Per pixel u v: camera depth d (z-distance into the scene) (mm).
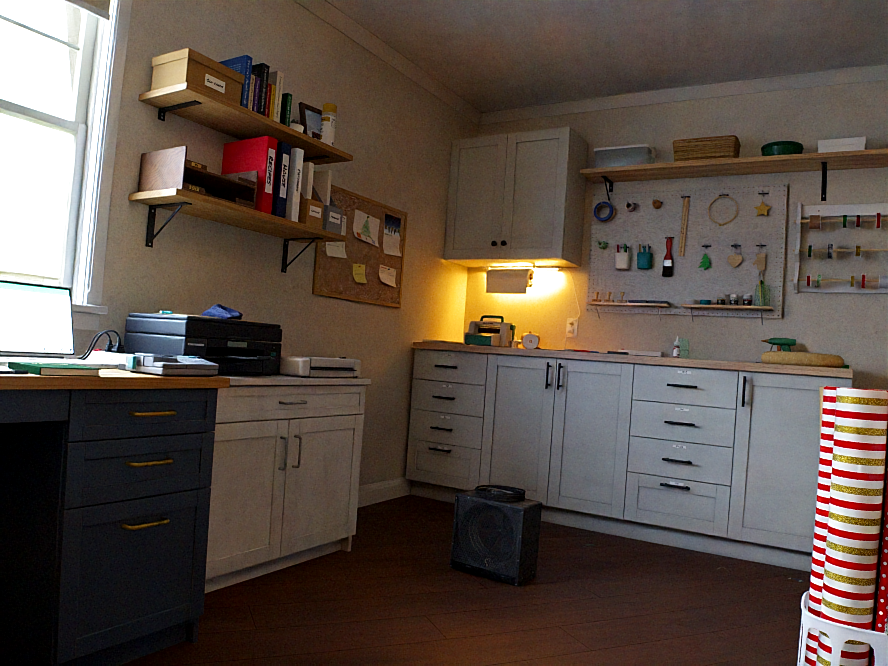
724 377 3016
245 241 2792
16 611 1541
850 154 3099
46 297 1904
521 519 2463
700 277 3638
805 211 3388
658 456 3148
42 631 1477
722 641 2056
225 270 2709
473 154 4092
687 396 3096
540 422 3475
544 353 3450
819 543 1080
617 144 3948
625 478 3222
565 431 3402
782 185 3445
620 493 3230
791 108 3463
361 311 3487
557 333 4079
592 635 2055
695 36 3120
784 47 3138
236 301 2767
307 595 2227
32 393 1388
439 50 3497
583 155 3979
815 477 2806
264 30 2812
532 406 3503
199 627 1904
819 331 3343
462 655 1861
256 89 2558
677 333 3711
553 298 4105
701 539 3089
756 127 3550
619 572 2708
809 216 3285
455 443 3718
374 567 2571
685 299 3606
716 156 3530
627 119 3925
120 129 2275
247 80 2518
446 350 3806
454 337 4324
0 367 1422
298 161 2664
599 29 3138
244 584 2279
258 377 2282
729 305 3460
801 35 3006
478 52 3488
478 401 3659
